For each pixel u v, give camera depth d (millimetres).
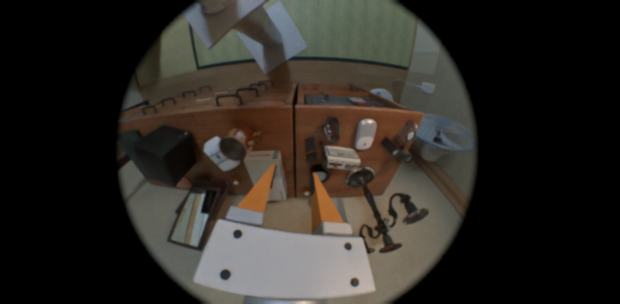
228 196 617
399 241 416
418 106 830
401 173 734
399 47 792
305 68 935
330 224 111
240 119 389
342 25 751
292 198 616
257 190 129
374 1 628
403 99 987
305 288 62
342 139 421
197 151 463
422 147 562
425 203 541
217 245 69
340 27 760
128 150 453
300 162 480
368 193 434
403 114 362
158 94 1013
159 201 552
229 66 921
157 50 783
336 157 382
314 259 77
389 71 905
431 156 521
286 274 66
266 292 56
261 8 346
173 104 567
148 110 540
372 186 554
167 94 1021
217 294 286
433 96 684
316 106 365
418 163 788
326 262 77
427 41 627
